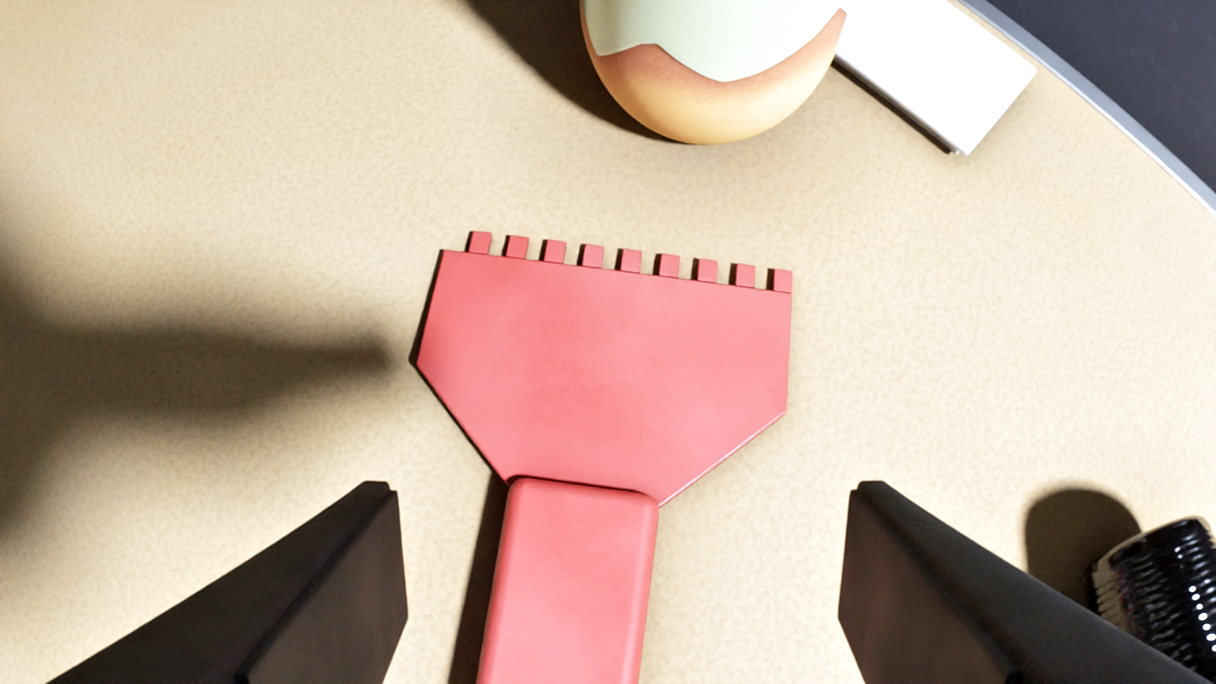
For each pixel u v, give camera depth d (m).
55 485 0.249
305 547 0.082
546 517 0.235
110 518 0.246
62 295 0.275
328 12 0.321
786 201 0.289
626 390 0.257
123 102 0.306
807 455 0.257
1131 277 0.281
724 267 0.280
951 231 0.286
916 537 0.085
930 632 0.074
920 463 0.256
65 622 0.232
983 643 0.062
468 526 0.248
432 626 0.237
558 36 0.315
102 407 0.259
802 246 0.283
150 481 0.251
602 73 0.269
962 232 0.286
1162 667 0.051
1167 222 0.290
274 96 0.305
